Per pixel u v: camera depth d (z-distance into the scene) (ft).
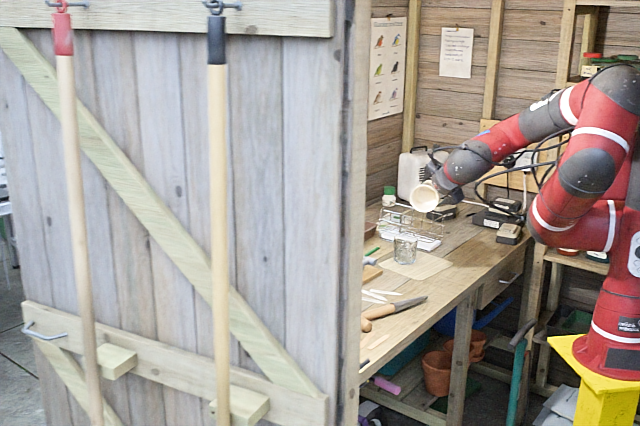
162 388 4.622
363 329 5.681
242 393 4.076
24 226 4.815
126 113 4.004
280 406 4.033
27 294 5.051
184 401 4.544
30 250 4.866
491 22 8.535
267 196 3.687
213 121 3.301
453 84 9.262
